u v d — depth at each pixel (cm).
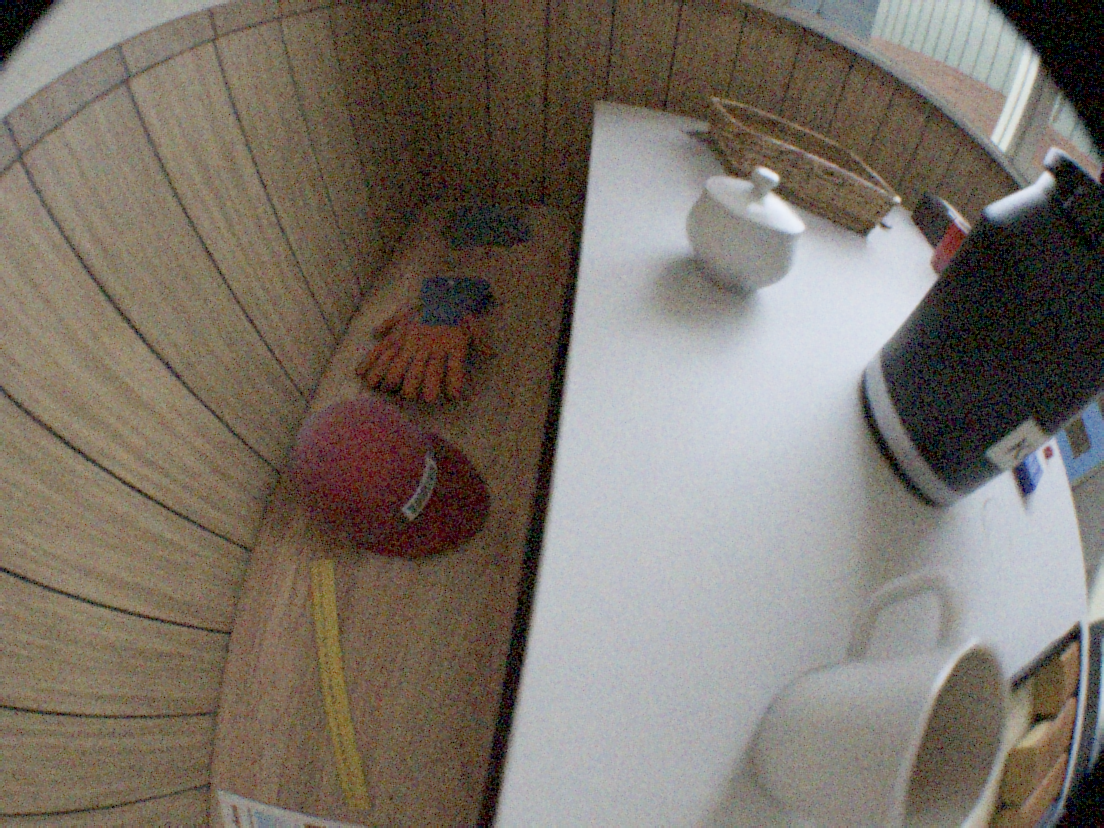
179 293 27.5
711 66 45.2
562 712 14.4
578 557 17.5
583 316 24.2
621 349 23.0
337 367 58.1
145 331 24.4
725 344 23.4
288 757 32.7
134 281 21.5
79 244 14.2
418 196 78.3
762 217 19.6
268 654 38.6
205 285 30.7
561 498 18.8
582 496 18.8
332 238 52.1
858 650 12.4
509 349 59.1
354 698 37.1
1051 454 18.1
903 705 6.4
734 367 22.6
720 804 11.7
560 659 15.4
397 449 42.1
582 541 17.8
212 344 34.1
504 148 71.7
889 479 18.9
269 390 46.1
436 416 53.8
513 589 43.5
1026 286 6.4
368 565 44.4
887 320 26.4
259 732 33.7
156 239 22.4
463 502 46.5
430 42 48.8
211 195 27.0
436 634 41.0
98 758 14.1
